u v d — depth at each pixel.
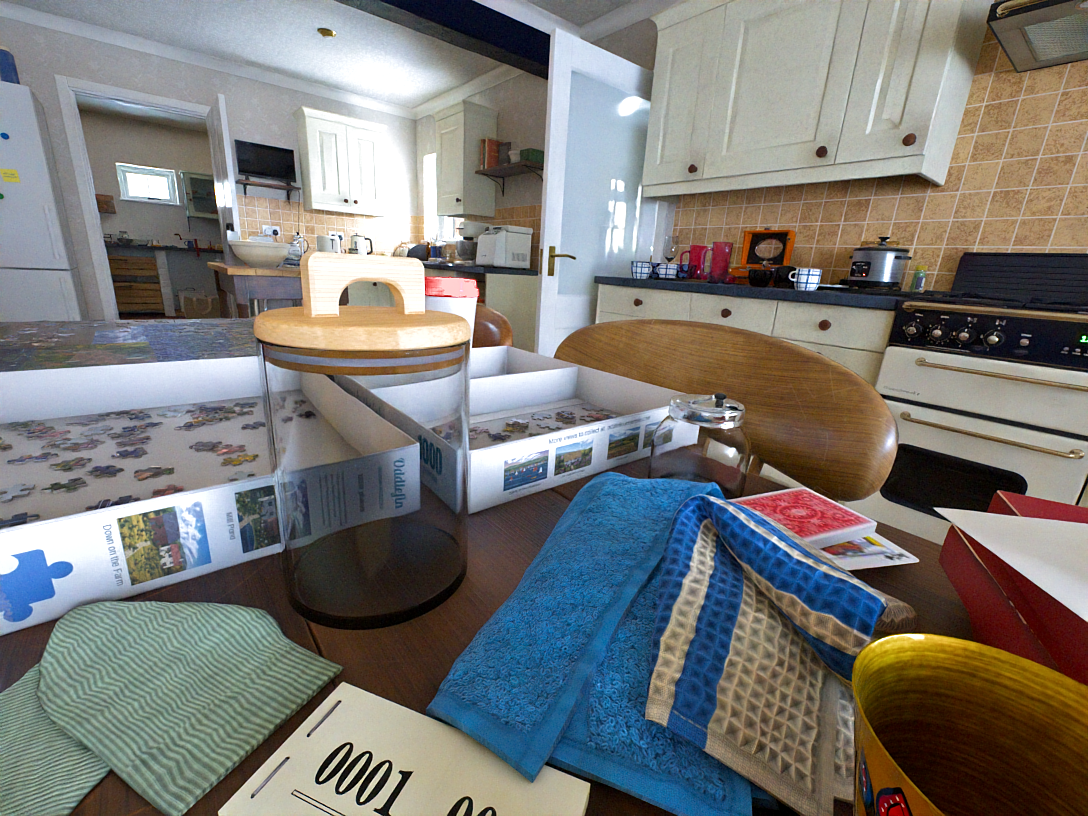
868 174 1.829
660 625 0.196
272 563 0.283
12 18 3.345
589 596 0.226
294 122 4.510
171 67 3.902
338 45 3.627
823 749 0.176
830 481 0.440
